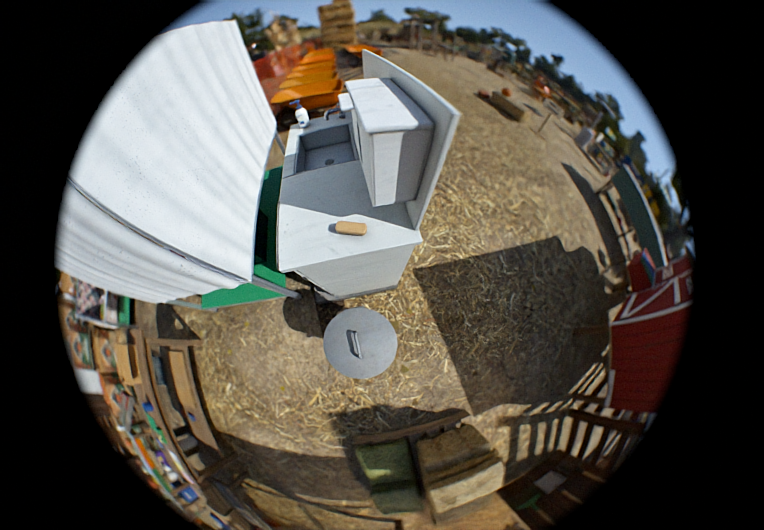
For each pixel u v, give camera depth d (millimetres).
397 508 546
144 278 362
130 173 119
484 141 1973
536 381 1084
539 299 1323
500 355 1207
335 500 742
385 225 582
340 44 3569
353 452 995
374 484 744
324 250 562
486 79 3406
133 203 155
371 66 430
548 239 1505
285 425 1065
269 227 1342
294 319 1350
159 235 261
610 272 1329
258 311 1369
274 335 1311
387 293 1397
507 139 2037
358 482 862
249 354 1256
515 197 1665
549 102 1433
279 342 1294
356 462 955
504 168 1803
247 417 1059
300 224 593
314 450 991
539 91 2902
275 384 1185
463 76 3210
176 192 316
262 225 1257
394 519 590
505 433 947
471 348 1245
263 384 1179
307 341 1299
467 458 587
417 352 1260
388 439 950
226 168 577
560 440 711
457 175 1741
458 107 2300
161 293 568
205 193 451
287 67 2504
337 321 847
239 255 660
